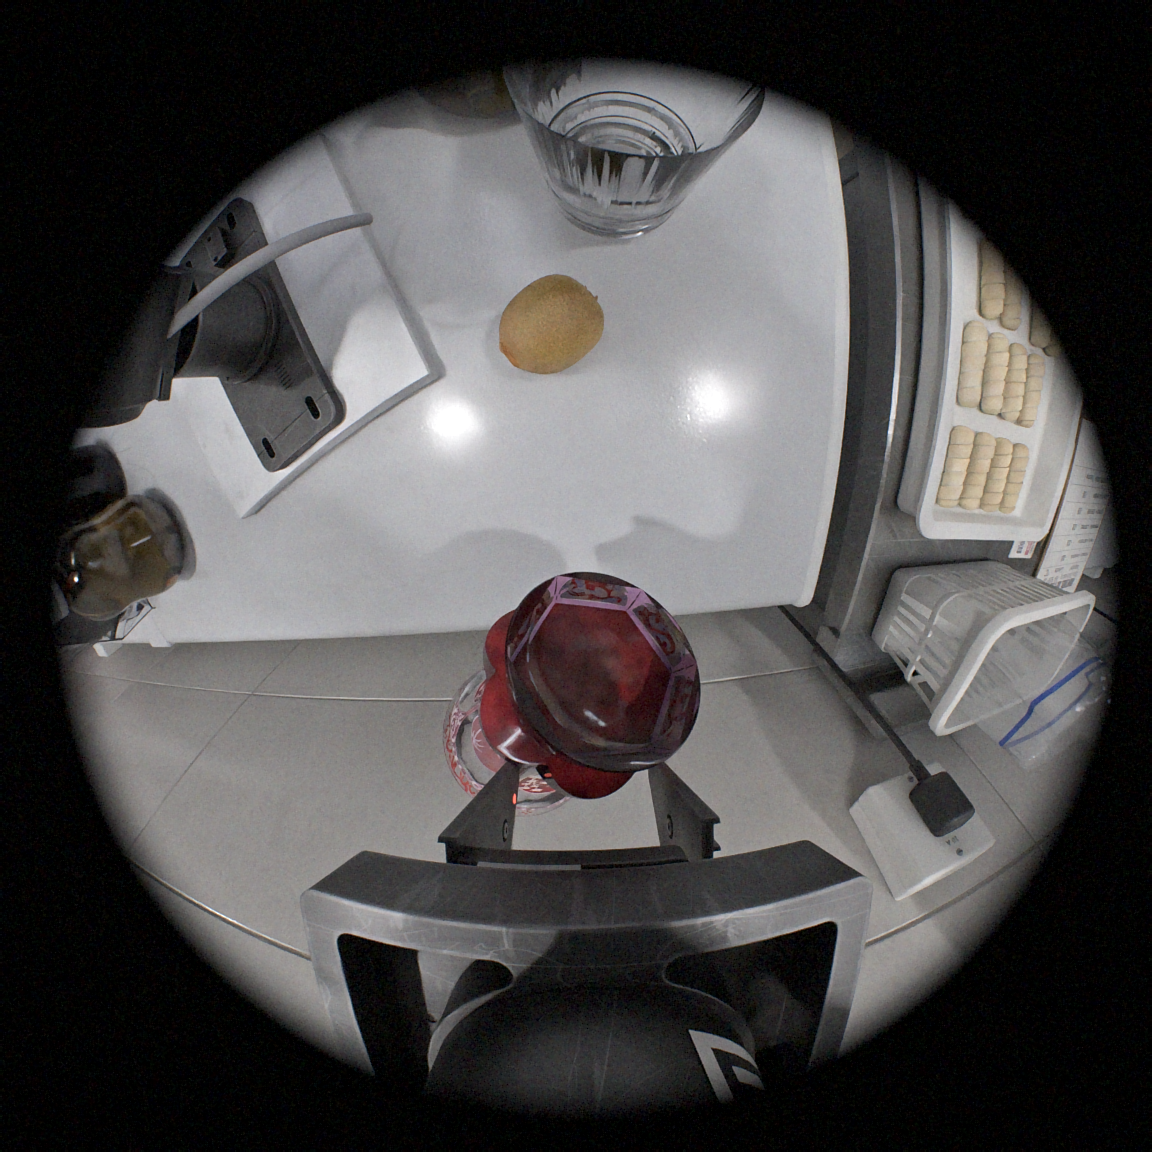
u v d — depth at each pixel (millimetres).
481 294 161
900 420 213
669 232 145
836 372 180
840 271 147
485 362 181
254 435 166
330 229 92
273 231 112
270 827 225
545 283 133
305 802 255
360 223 107
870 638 320
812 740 288
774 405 194
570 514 228
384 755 313
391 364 165
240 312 109
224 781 259
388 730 344
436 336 171
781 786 254
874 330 203
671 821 98
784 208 131
